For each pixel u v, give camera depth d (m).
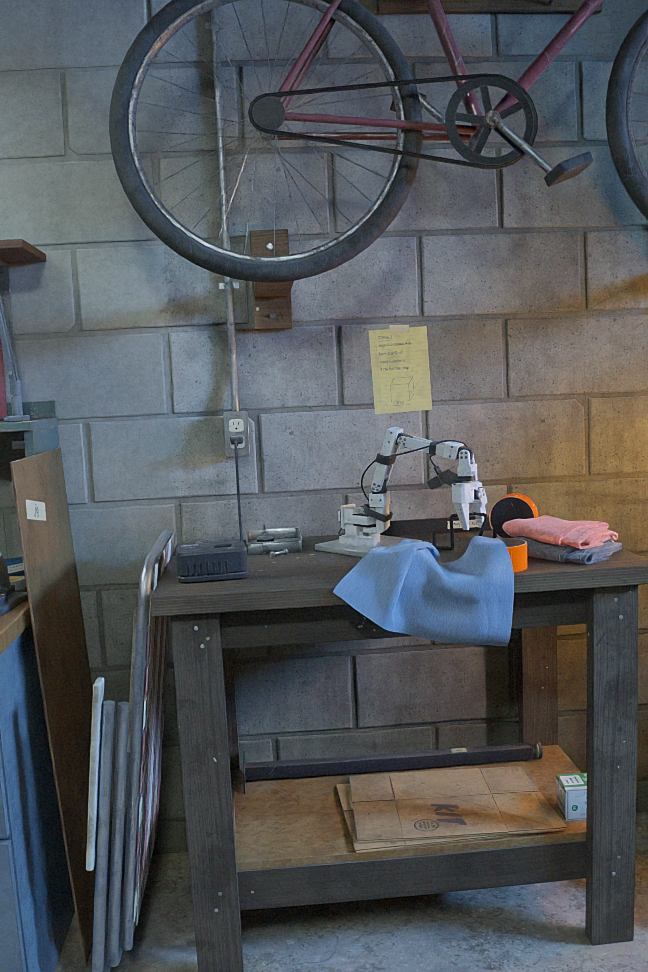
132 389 2.073
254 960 1.767
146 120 2.006
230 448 2.056
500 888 1.982
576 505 2.182
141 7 1.976
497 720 2.236
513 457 2.157
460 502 1.826
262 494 2.128
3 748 1.524
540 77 2.059
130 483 2.097
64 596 1.943
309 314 2.084
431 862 1.745
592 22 2.054
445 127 1.702
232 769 2.141
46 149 1.997
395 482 2.143
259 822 1.873
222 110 2.000
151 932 1.876
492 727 2.232
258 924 1.891
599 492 2.183
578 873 1.771
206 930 1.687
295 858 1.723
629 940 1.756
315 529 2.142
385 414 2.123
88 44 1.978
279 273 1.706
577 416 2.157
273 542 1.930
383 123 1.682
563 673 2.229
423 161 2.062
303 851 1.745
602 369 2.149
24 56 1.970
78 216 2.020
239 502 1.958
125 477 2.095
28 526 1.707
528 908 1.898
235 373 2.067
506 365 2.135
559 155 2.083
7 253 1.872
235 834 1.826
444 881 1.752
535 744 2.117
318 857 1.726
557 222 2.100
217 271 1.708
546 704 2.181
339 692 2.192
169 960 1.777
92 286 2.039
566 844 1.762
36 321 2.040
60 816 1.723
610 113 1.743
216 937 1.690
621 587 1.669
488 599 1.582
